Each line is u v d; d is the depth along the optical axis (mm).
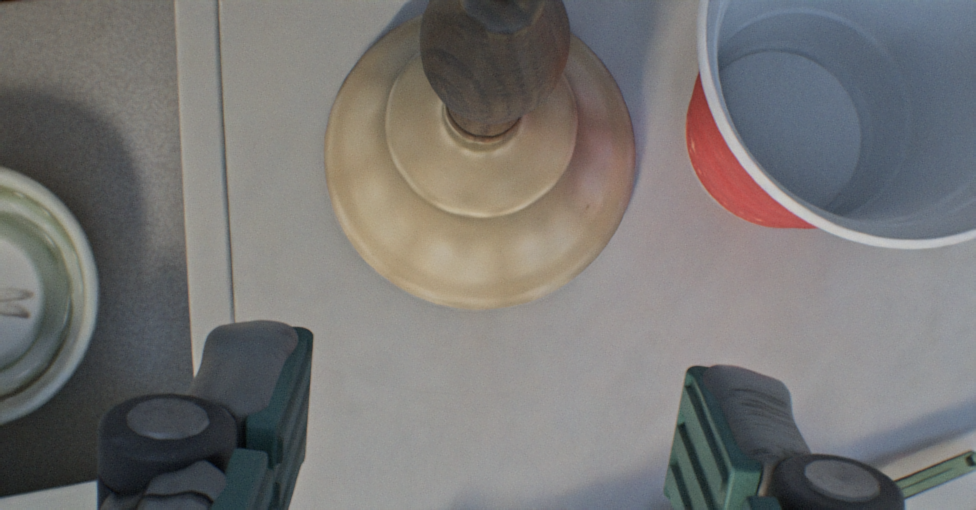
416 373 353
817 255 356
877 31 325
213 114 356
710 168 318
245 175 355
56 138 495
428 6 218
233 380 153
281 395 152
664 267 355
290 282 354
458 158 297
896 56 326
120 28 498
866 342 355
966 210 259
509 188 300
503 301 349
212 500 129
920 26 307
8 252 484
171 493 130
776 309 355
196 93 356
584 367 354
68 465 488
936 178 295
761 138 357
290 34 358
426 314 354
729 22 312
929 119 316
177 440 137
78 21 498
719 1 261
